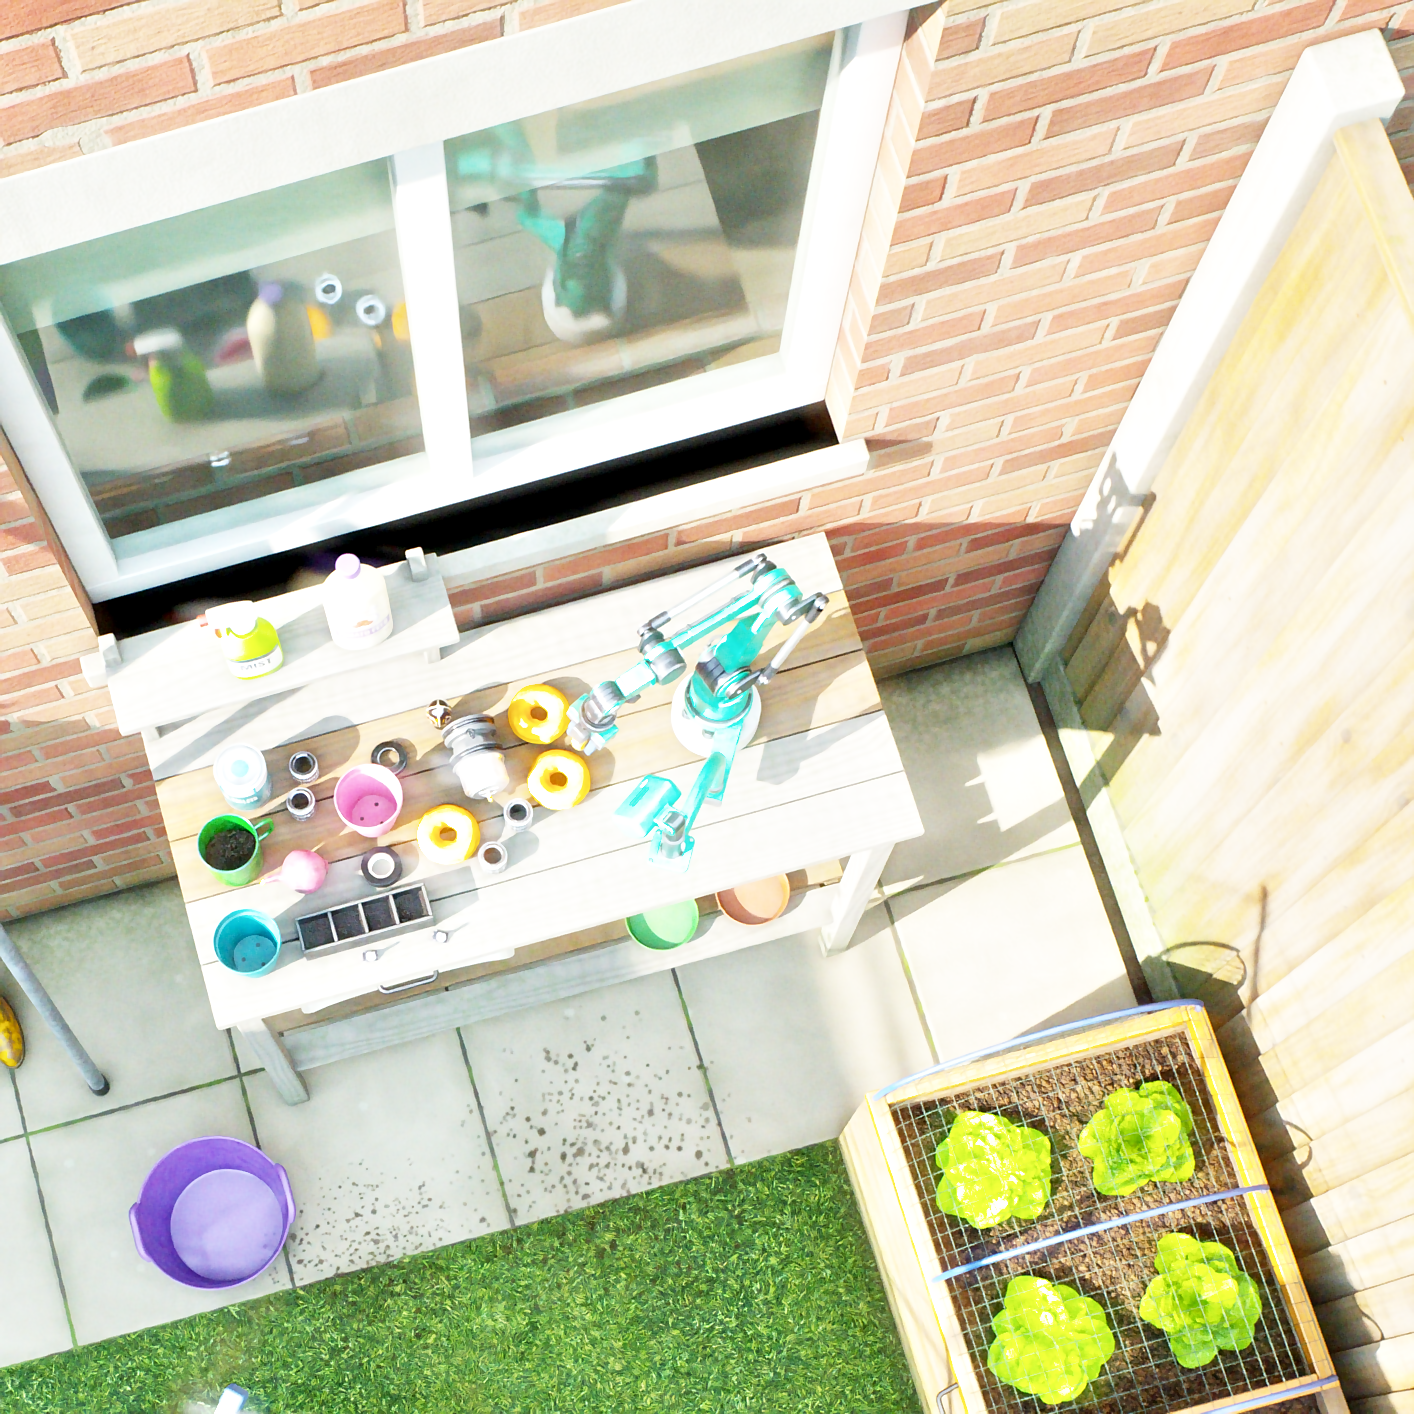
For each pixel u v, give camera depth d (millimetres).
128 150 2334
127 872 4479
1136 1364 3831
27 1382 4372
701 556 3728
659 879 3614
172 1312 4381
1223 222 3077
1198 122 2836
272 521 3433
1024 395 3462
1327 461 3052
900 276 3011
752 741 3651
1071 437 3659
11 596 3221
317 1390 4330
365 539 3481
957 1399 3855
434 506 3474
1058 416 3568
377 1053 4459
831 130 2831
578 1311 4326
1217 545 3494
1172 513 3628
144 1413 4344
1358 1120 3549
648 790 3194
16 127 2258
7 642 3359
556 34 2335
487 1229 4371
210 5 2163
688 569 3721
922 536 3894
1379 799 3175
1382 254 2720
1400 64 2830
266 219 2833
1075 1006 4381
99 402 4114
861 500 3680
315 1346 4348
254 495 3509
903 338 3181
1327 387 2997
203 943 3645
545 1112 4411
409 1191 4397
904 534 3865
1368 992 3381
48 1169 4457
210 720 3725
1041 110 2716
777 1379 4273
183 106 2294
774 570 3267
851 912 4122
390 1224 4386
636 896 3611
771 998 4427
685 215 4110
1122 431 3647
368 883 3646
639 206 4120
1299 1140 3845
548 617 3721
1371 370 2857
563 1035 4441
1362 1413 3888
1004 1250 3671
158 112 2293
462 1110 4424
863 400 3335
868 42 2627
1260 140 2908
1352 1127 3582
